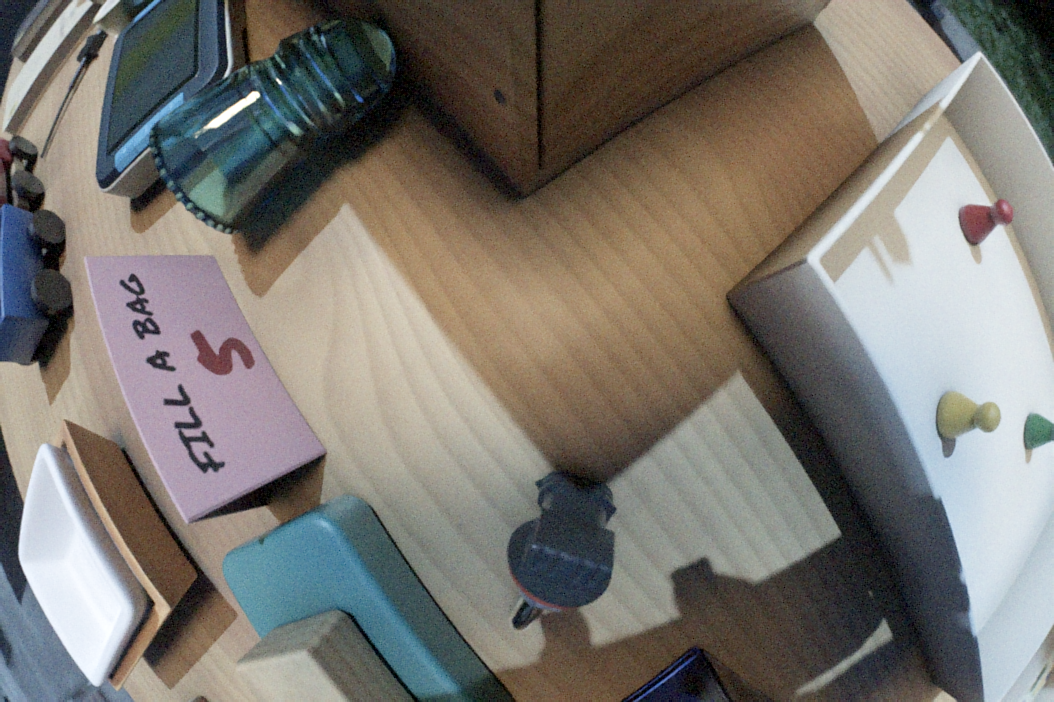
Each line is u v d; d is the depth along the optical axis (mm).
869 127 137
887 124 137
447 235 139
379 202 140
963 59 898
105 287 89
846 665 121
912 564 103
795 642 124
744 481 130
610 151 139
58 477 89
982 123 112
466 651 122
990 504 119
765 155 137
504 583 130
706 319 134
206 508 86
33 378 145
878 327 128
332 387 137
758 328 127
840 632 123
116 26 125
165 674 130
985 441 122
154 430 85
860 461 111
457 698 101
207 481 91
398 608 107
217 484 93
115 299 91
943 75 138
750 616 126
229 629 131
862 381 89
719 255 135
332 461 135
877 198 131
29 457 142
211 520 135
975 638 71
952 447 123
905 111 137
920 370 126
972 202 129
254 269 141
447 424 134
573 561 96
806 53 140
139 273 104
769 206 136
